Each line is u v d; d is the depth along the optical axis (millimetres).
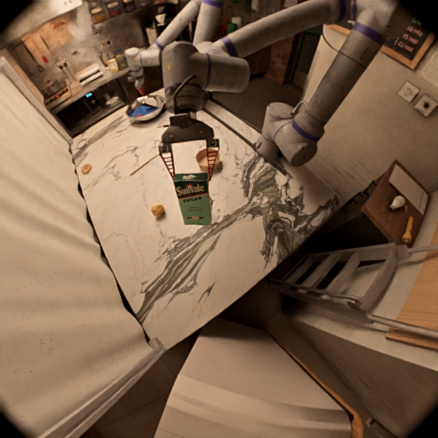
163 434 256
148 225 888
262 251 811
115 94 1848
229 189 947
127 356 497
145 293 758
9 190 404
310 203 895
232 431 259
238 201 917
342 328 598
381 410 566
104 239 869
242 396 330
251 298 1370
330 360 915
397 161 775
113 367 403
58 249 521
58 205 668
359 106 821
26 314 268
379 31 252
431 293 326
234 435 254
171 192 958
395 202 637
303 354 1160
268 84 2610
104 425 925
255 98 2417
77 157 1145
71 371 279
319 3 282
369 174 1049
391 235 612
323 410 292
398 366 297
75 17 938
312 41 1795
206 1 535
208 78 358
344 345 570
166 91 348
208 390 330
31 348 227
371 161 979
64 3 636
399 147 753
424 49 345
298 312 1092
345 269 746
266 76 2715
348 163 1159
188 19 687
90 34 1169
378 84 642
